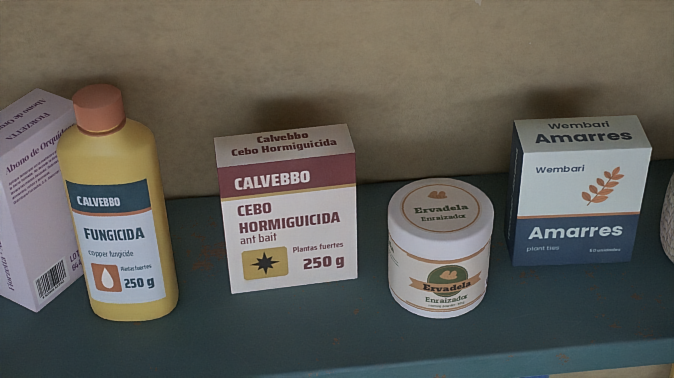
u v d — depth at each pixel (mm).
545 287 741
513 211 743
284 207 704
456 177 845
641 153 701
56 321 726
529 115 824
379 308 728
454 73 794
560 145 704
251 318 724
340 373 686
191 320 724
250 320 722
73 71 760
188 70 769
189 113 791
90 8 732
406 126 818
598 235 743
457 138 830
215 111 792
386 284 747
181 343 706
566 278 748
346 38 766
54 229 721
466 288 705
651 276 747
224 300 738
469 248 683
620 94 821
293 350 699
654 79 816
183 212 818
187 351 700
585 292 736
